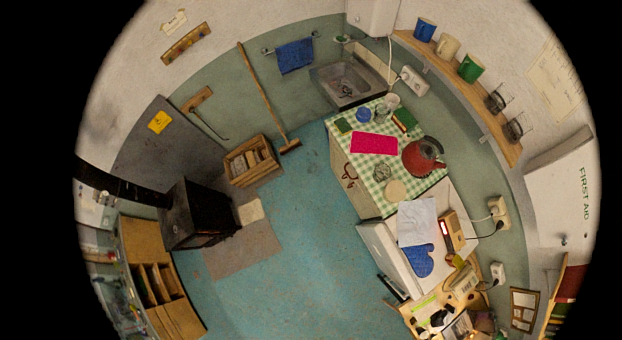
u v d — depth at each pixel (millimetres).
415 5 359
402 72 698
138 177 721
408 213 787
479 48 288
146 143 625
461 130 613
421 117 831
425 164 704
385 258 884
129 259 573
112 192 263
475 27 233
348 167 998
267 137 1673
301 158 1748
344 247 1540
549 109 142
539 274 258
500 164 470
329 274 1474
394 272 833
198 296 1308
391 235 779
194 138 1001
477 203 693
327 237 1561
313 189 1671
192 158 1151
